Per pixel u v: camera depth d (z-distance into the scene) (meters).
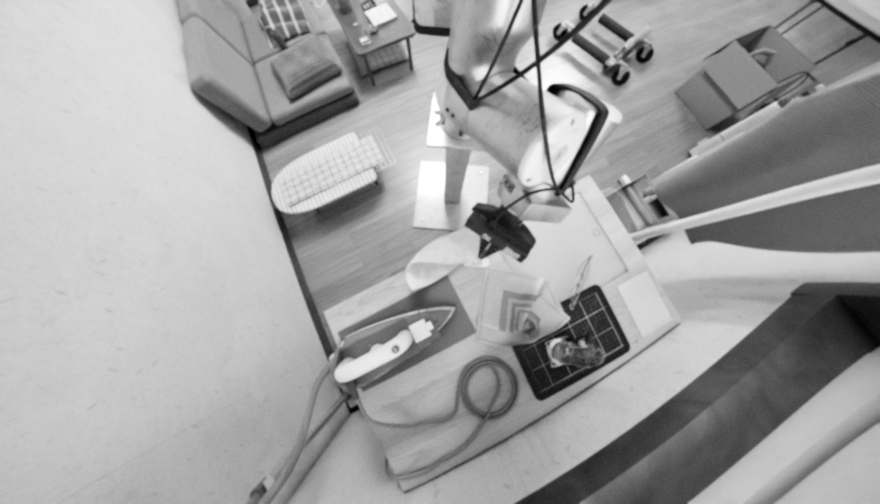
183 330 0.579
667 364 0.441
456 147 0.741
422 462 0.467
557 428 0.444
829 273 0.393
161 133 0.771
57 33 0.546
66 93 0.510
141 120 0.703
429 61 1.672
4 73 0.429
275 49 1.489
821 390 0.308
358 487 0.545
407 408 0.491
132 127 0.660
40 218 0.388
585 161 0.311
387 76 1.645
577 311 0.529
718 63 1.295
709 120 1.504
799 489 0.250
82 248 0.433
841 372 0.314
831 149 0.288
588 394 0.488
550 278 0.548
